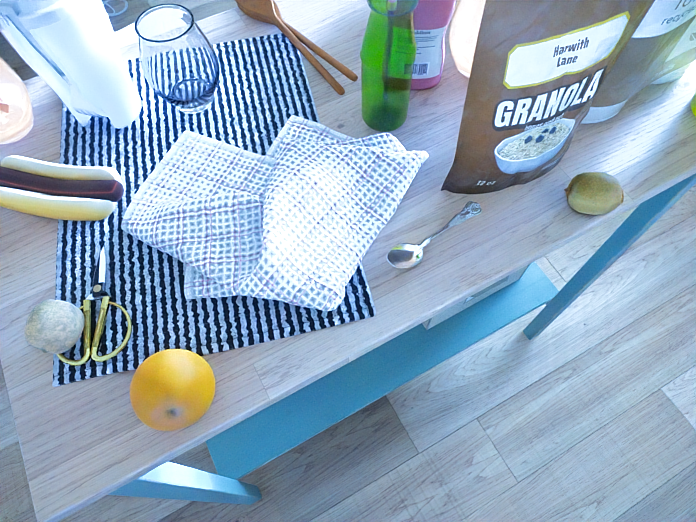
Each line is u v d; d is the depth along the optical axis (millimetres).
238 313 492
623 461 1246
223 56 663
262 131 601
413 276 514
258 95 629
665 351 1377
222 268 488
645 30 487
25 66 1923
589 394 1324
